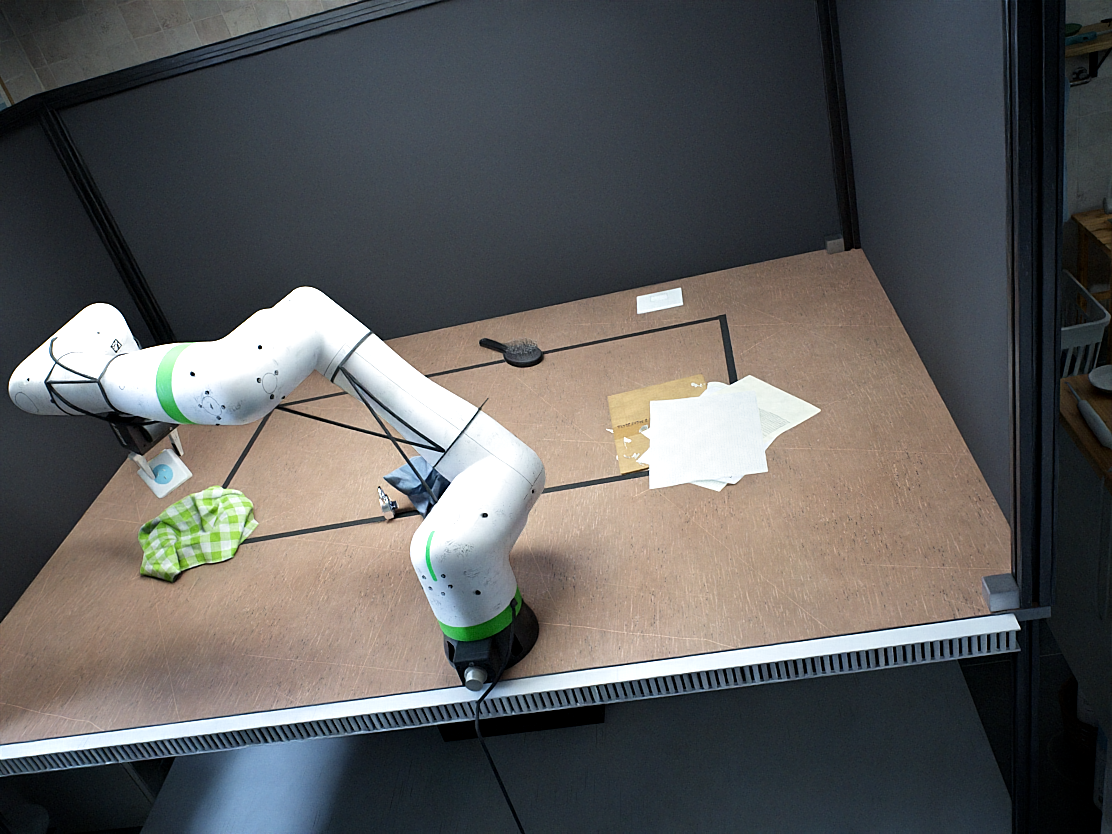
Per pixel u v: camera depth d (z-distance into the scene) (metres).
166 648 1.727
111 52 3.034
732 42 2.162
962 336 1.514
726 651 1.385
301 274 2.549
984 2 1.111
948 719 1.910
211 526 2.008
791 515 1.592
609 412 2.017
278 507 2.040
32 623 1.908
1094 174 3.038
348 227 2.467
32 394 1.542
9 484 2.030
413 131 2.322
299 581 1.795
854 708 1.990
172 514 2.026
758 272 2.396
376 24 2.194
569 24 2.166
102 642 1.793
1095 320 2.968
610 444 1.914
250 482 2.164
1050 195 0.998
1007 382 1.311
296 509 2.015
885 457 1.655
